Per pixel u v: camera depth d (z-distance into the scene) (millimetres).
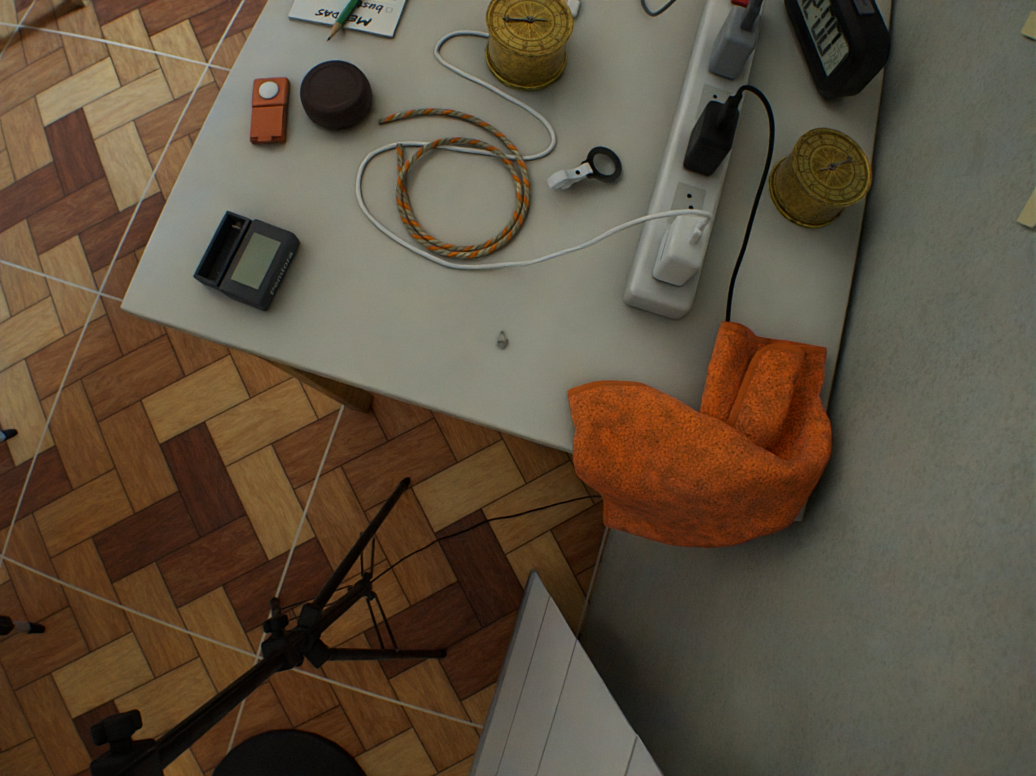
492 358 486
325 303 482
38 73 1272
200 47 1311
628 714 768
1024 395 307
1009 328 332
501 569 1185
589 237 509
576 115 527
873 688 353
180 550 1140
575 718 522
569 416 484
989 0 419
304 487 1179
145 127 1270
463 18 534
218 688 1104
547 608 851
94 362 1181
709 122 446
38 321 1184
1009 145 368
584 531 1209
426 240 497
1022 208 344
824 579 447
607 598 1065
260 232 469
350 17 521
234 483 1169
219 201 488
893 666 342
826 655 412
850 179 490
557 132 522
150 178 1252
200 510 1155
